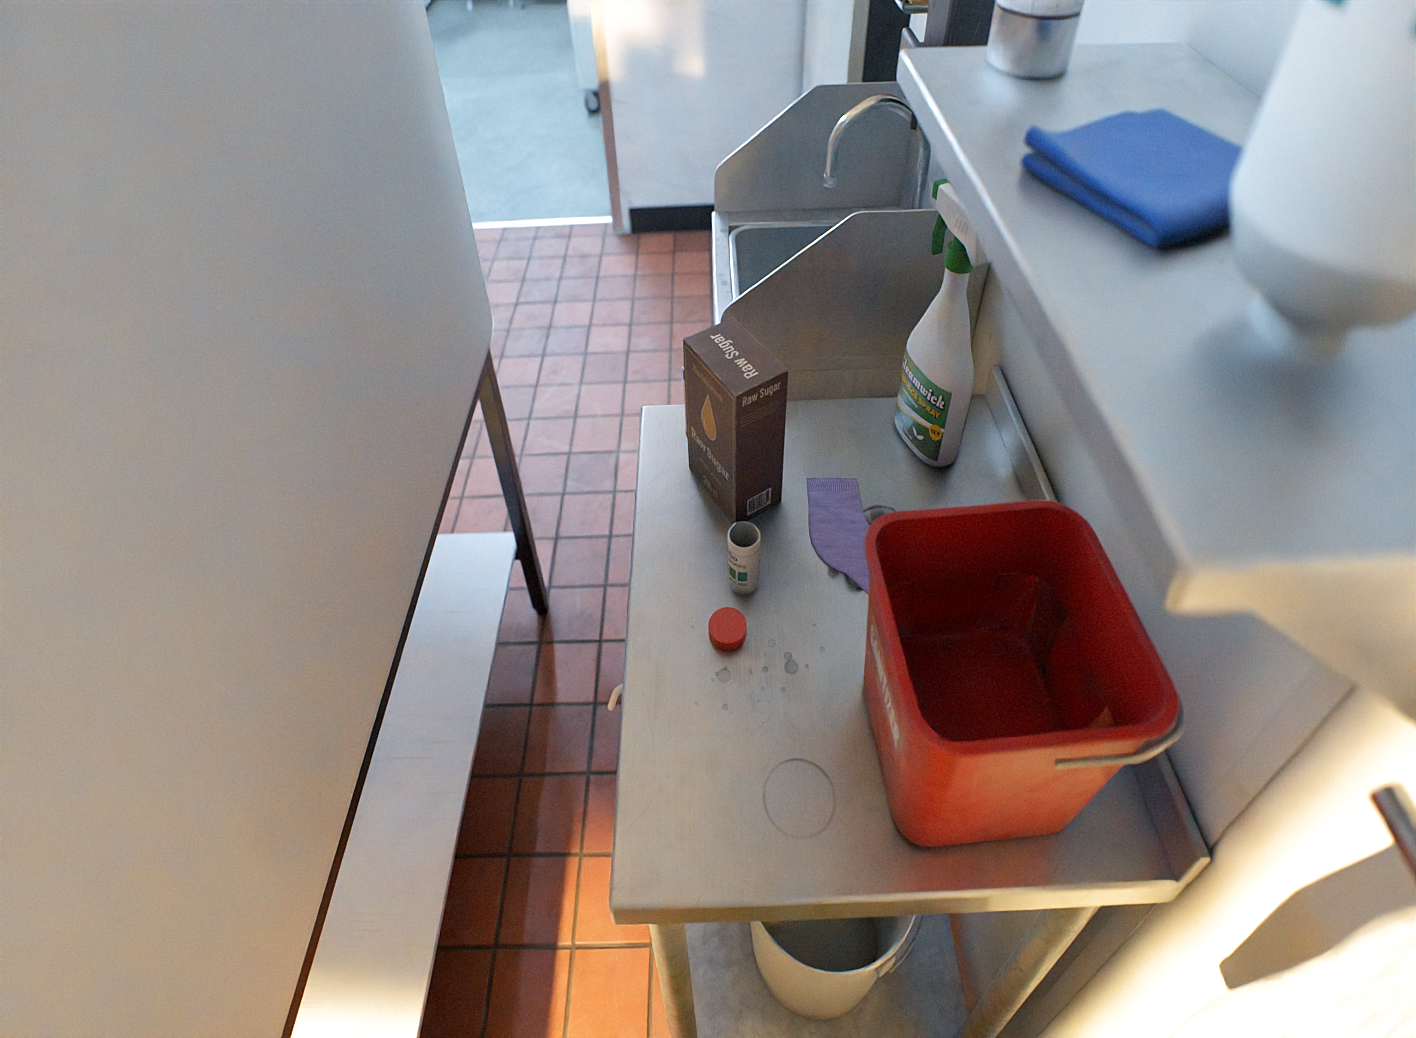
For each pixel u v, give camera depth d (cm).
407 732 144.7
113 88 51.5
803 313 103.8
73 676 47.4
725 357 77.9
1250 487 26.0
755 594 79.0
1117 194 37.8
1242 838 53.4
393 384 98.0
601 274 300.4
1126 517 27.5
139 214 53.9
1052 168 41.3
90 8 49.4
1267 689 50.7
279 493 71.4
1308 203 26.5
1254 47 50.2
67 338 47.5
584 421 241.4
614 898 59.6
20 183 44.1
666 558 82.5
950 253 77.6
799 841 62.2
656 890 60.0
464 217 127.6
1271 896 50.6
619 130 295.6
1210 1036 45.5
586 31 384.5
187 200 59.0
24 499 44.2
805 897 59.4
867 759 66.8
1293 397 29.1
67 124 47.6
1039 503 62.7
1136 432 28.0
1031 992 83.5
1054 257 36.4
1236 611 53.7
